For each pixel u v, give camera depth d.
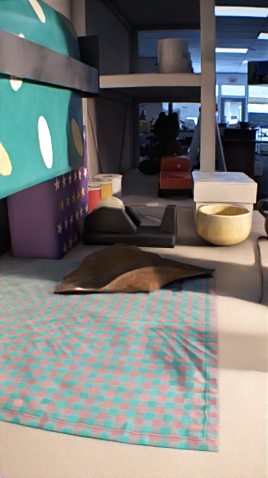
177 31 7.133
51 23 0.367
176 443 0.238
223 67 11.921
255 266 0.547
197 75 0.843
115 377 0.310
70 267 0.553
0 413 0.263
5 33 0.249
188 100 1.578
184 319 0.402
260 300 0.438
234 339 0.363
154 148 1.442
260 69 8.557
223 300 0.445
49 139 0.381
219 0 5.027
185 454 0.229
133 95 1.516
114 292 0.470
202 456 0.226
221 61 10.724
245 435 0.242
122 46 1.406
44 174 0.374
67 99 0.424
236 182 0.707
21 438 0.241
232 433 0.245
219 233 0.605
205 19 0.795
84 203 0.686
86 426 0.254
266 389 0.288
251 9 5.344
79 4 0.832
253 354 0.337
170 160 1.133
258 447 0.230
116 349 0.350
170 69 0.902
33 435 0.245
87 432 0.248
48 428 0.251
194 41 8.066
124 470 0.217
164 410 0.270
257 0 4.871
